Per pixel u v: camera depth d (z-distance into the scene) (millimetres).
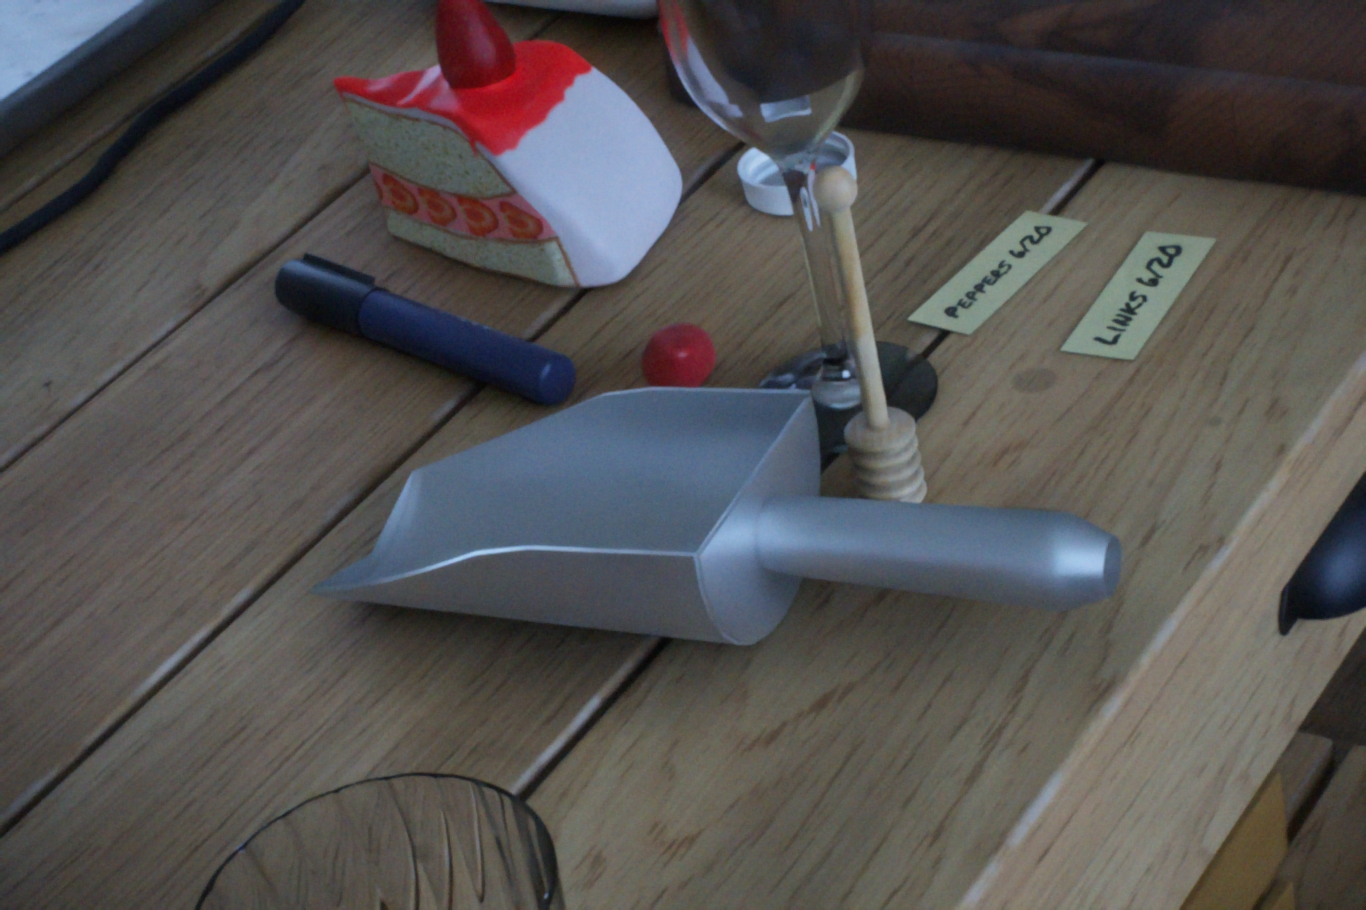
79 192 1092
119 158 1114
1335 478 843
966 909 694
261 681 825
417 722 795
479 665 811
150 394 969
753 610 779
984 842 710
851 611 796
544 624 820
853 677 773
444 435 912
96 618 866
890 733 751
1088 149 968
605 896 721
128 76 1183
